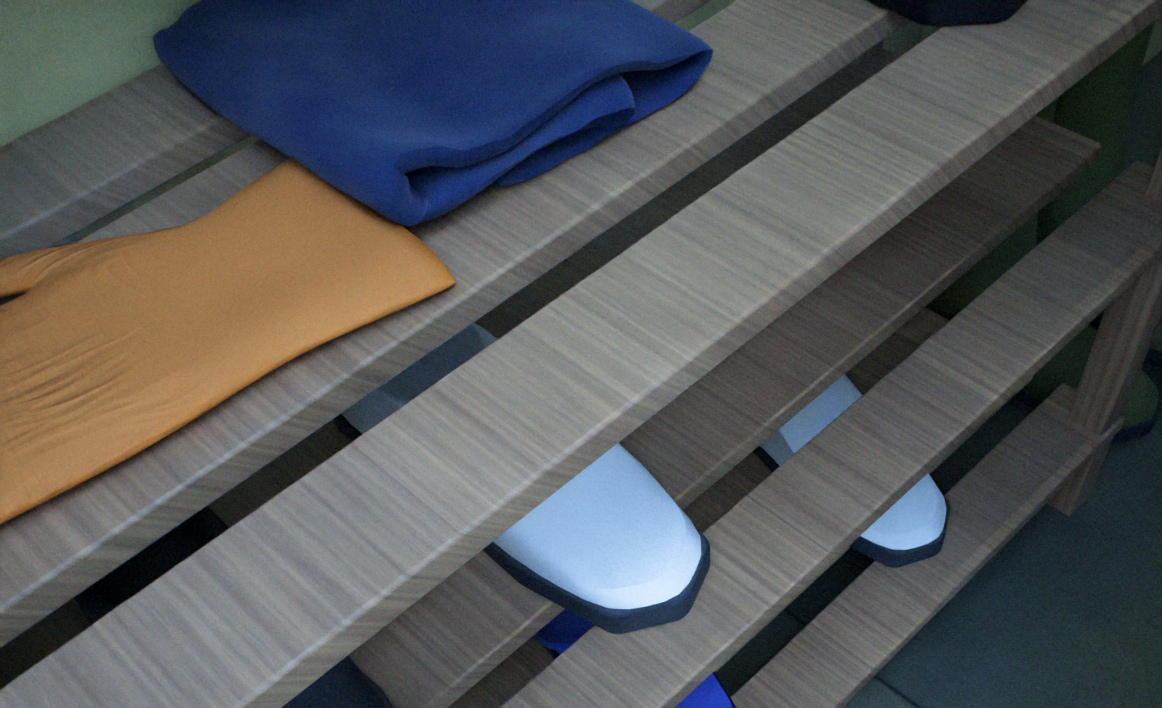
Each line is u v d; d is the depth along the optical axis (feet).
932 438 2.012
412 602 1.126
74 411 1.186
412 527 1.129
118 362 1.233
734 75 1.529
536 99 1.392
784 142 1.440
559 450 1.174
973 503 2.749
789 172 1.406
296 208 1.366
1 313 1.287
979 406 2.047
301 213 1.361
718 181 2.451
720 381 2.120
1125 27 1.555
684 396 2.104
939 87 1.486
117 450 1.173
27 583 1.119
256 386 1.253
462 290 1.321
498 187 1.424
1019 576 3.016
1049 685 2.831
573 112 1.398
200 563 1.120
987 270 3.135
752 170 1.413
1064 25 1.548
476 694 2.535
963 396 2.063
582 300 1.299
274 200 1.374
